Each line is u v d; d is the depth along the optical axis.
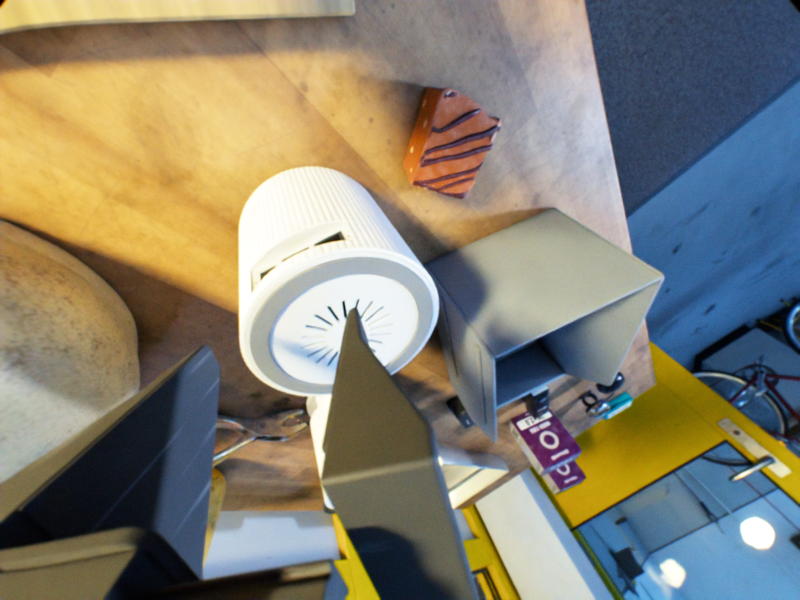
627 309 0.291
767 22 1.198
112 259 0.219
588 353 0.378
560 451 0.613
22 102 0.160
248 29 0.171
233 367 0.320
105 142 0.180
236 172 0.212
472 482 0.833
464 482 0.844
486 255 0.304
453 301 0.276
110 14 0.141
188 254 0.235
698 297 2.644
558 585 1.048
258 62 0.180
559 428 0.643
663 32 1.087
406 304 0.181
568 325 0.394
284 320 0.159
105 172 0.188
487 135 0.225
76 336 0.180
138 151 0.187
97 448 0.086
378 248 0.153
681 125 1.382
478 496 1.015
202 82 0.178
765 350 3.336
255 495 0.505
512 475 0.993
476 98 0.234
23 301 0.162
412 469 0.054
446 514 0.059
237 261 0.251
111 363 0.200
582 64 0.245
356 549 0.063
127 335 0.222
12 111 0.160
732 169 1.702
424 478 0.055
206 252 0.239
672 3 1.035
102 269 0.221
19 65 0.151
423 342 0.209
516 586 1.111
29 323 0.162
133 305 0.245
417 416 0.063
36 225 0.193
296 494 0.554
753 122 1.525
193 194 0.211
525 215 0.325
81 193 0.191
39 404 0.168
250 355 0.165
